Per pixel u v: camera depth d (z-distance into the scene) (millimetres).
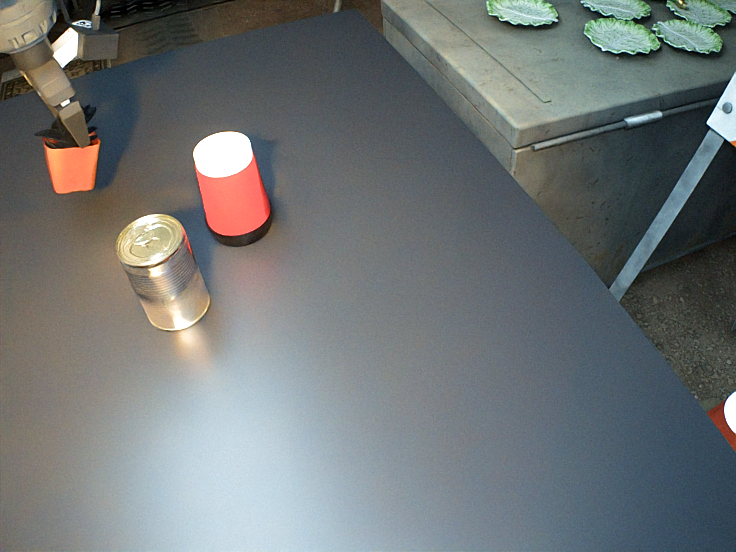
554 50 1128
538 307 639
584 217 1196
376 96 941
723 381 1343
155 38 2755
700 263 1609
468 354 602
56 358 616
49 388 590
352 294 663
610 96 1008
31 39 565
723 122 785
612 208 1213
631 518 474
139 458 535
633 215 1265
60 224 768
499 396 567
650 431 530
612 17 1240
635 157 1118
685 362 1390
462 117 1140
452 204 758
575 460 516
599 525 473
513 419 549
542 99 998
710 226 1455
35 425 559
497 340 612
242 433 552
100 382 594
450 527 482
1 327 649
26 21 543
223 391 584
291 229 739
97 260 717
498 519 484
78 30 626
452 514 490
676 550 450
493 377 582
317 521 491
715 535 454
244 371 600
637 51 1093
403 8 1281
